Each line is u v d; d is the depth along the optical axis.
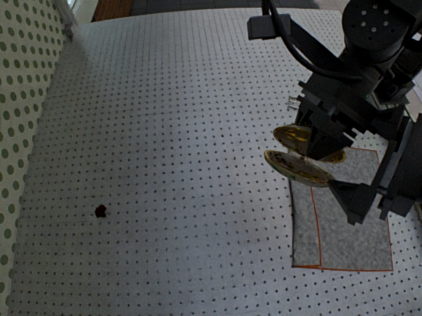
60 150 0.664
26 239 0.547
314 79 0.271
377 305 0.470
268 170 0.632
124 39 0.881
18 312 0.466
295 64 0.810
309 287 0.500
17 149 0.598
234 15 0.944
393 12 0.156
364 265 0.511
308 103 0.256
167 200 0.598
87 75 0.797
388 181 0.189
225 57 0.823
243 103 0.731
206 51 0.838
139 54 0.838
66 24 0.892
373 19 0.166
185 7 2.457
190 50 0.842
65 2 0.822
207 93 0.749
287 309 0.480
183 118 0.707
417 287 0.481
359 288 0.491
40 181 0.620
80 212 0.583
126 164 0.643
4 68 0.547
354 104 0.222
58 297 0.488
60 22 0.850
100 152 0.660
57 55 0.836
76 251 0.539
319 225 0.560
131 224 0.571
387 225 0.551
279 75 0.785
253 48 0.851
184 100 0.737
